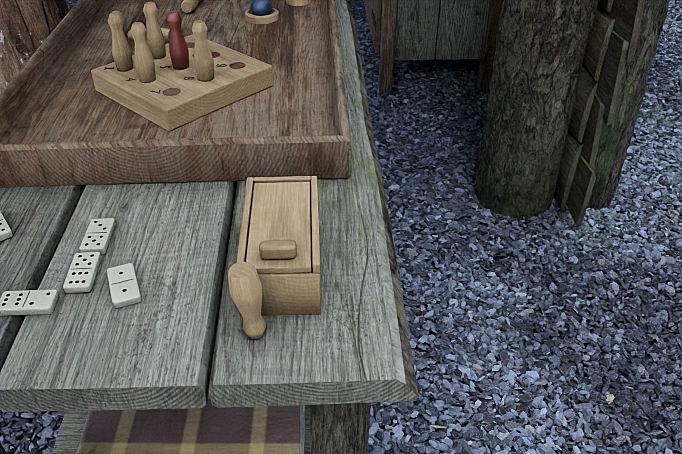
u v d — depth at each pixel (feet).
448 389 4.488
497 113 5.636
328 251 1.984
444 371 4.604
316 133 2.478
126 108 2.643
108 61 3.024
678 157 6.953
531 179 5.789
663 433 4.187
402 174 6.652
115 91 2.641
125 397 1.593
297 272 1.672
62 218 2.126
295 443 2.723
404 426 4.245
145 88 2.568
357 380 1.592
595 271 5.470
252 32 3.310
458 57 7.897
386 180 6.547
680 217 6.095
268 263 1.672
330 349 1.672
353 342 1.691
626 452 4.095
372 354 1.658
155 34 2.729
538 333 4.944
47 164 2.204
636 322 5.011
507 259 5.601
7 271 1.904
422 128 7.454
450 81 8.389
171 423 2.797
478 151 7.032
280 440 2.734
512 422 4.254
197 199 2.202
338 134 2.309
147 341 1.689
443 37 7.729
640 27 5.084
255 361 1.638
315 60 3.027
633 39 4.780
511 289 5.283
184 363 1.631
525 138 5.557
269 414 2.840
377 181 2.331
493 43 7.761
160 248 1.995
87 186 2.263
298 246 1.727
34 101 2.698
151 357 1.646
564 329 4.925
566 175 5.904
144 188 2.255
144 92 2.540
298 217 1.829
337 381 1.590
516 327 4.963
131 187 2.260
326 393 1.616
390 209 6.214
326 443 1.995
